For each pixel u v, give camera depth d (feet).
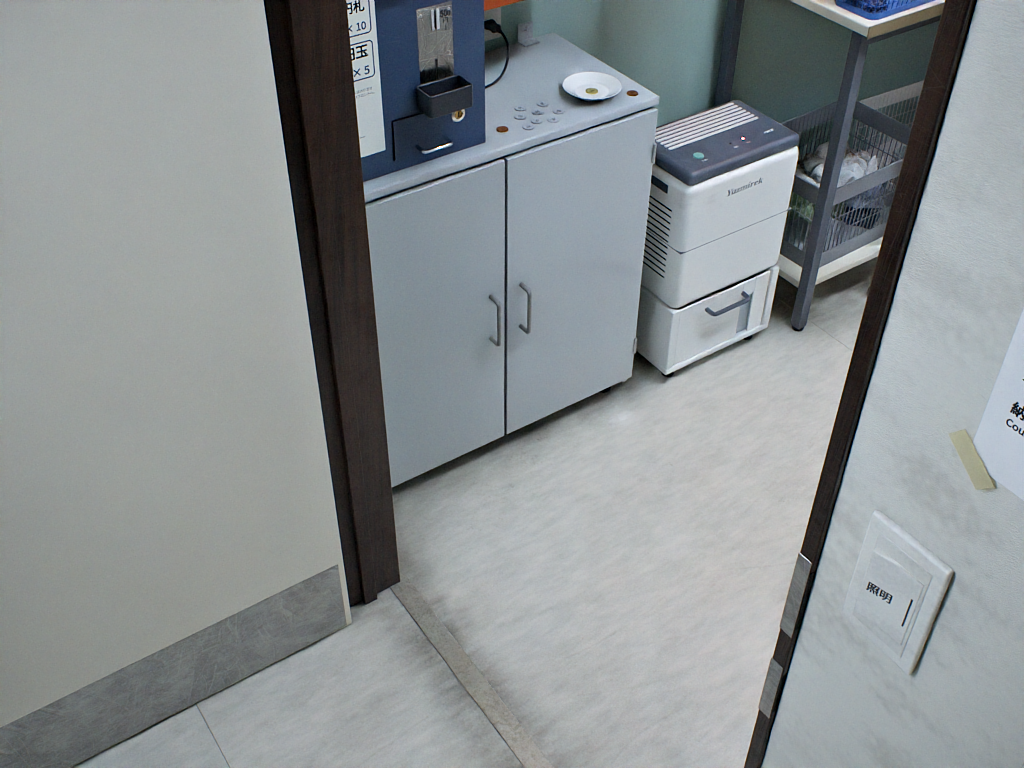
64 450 5.342
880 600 2.744
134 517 5.823
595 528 8.099
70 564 5.751
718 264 8.767
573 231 7.732
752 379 9.358
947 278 2.250
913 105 11.082
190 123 4.787
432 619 7.468
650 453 8.684
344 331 6.087
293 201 5.480
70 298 4.918
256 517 6.342
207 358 5.527
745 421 8.970
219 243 5.201
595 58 7.939
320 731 6.839
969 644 2.588
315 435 6.252
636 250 8.237
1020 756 2.583
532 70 7.785
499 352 7.987
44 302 4.857
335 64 5.195
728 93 9.536
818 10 8.249
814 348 9.675
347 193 5.639
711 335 9.290
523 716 6.932
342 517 6.987
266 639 6.988
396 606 7.555
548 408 8.683
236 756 6.707
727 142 8.381
